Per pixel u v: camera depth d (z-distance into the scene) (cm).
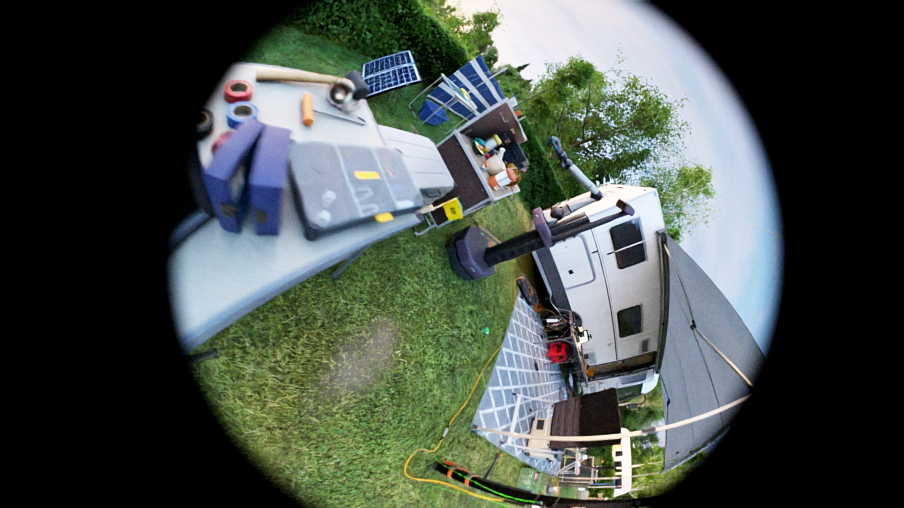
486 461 99.8
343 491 27.7
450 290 151.4
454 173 100.5
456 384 117.7
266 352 38.1
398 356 91.9
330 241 24.1
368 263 98.0
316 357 56.3
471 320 162.2
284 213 18.1
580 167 658.1
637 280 234.0
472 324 160.8
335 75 95.9
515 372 193.4
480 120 86.4
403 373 89.5
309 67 70.1
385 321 94.4
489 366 157.5
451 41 166.2
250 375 29.2
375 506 30.6
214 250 8.7
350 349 71.1
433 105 214.2
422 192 65.0
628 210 93.9
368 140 36.3
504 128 111.6
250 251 13.1
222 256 9.6
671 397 156.9
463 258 153.3
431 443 77.3
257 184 8.8
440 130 249.9
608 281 256.4
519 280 290.3
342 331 71.8
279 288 16.0
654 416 1436.8
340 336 70.0
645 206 192.2
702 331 96.1
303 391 44.4
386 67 128.1
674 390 150.0
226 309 8.8
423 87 257.8
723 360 53.7
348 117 31.8
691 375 105.8
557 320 300.6
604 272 254.2
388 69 127.0
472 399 123.3
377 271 100.8
